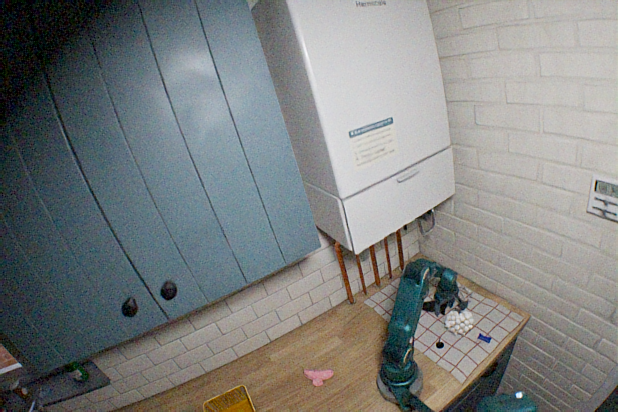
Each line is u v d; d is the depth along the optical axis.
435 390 0.709
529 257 0.762
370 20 0.598
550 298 0.711
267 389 0.882
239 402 0.841
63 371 0.860
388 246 1.226
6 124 0.331
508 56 0.594
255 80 0.511
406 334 0.654
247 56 0.493
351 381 0.835
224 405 0.847
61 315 0.445
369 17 0.595
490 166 0.799
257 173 0.561
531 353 0.829
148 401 0.894
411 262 0.701
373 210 0.742
